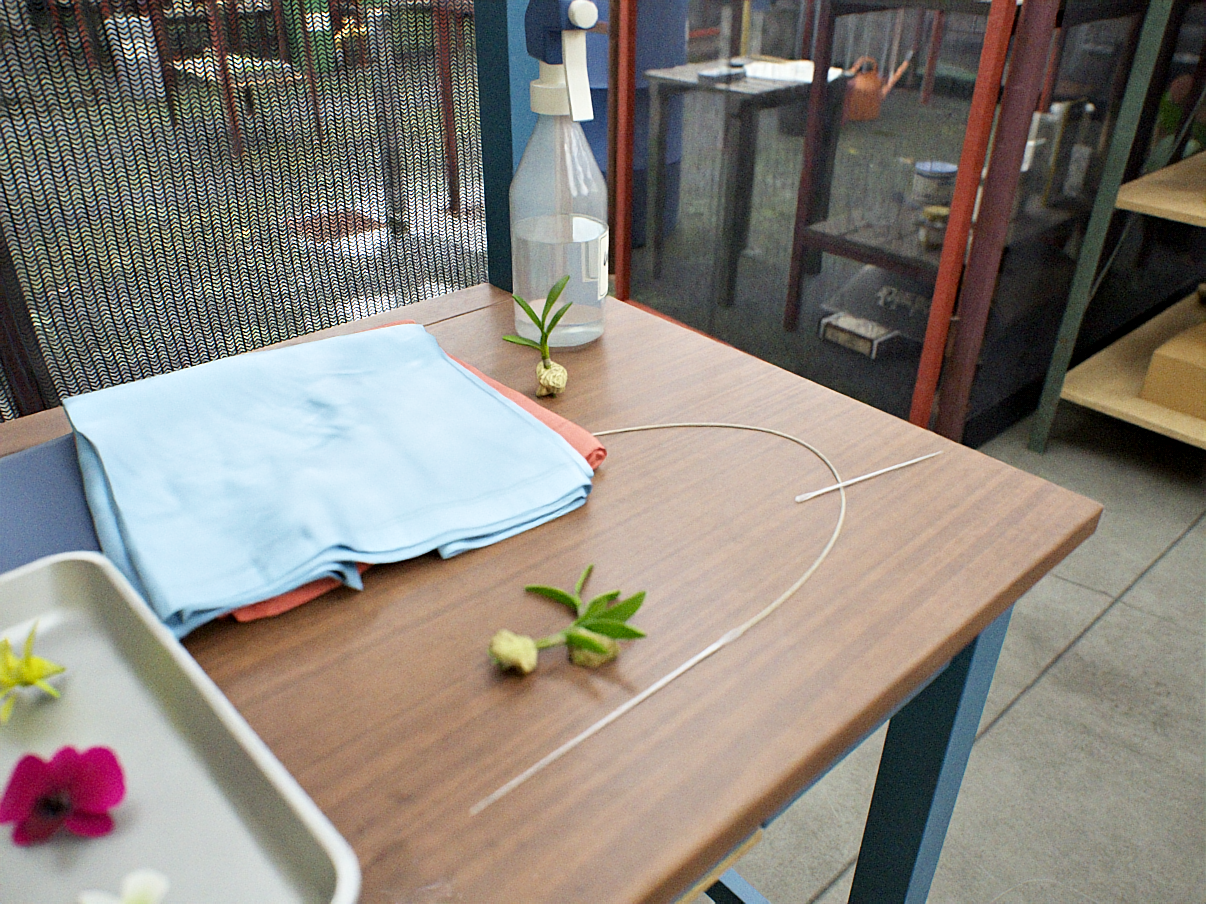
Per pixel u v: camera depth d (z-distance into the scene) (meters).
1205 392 1.831
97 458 0.558
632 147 2.414
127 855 0.354
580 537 0.532
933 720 0.642
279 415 0.612
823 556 0.516
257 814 0.364
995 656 0.631
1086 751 1.341
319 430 0.595
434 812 0.374
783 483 0.581
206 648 0.453
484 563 0.511
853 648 0.456
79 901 0.338
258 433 0.593
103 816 0.360
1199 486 1.937
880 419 0.651
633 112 2.370
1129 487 1.932
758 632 0.465
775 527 0.541
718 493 0.571
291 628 0.465
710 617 0.474
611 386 0.692
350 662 0.445
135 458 0.560
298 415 0.610
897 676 0.440
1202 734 1.370
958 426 1.967
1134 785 1.291
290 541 0.479
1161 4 1.599
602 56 2.847
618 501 0.563
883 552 0.521
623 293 2.602
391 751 0.400
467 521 0.521
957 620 0.473
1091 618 1.585
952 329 1.854
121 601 0.443
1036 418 2.020
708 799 0.380
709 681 0.436
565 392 0.683
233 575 0.465
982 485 0.580
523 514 0.537
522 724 0.413
